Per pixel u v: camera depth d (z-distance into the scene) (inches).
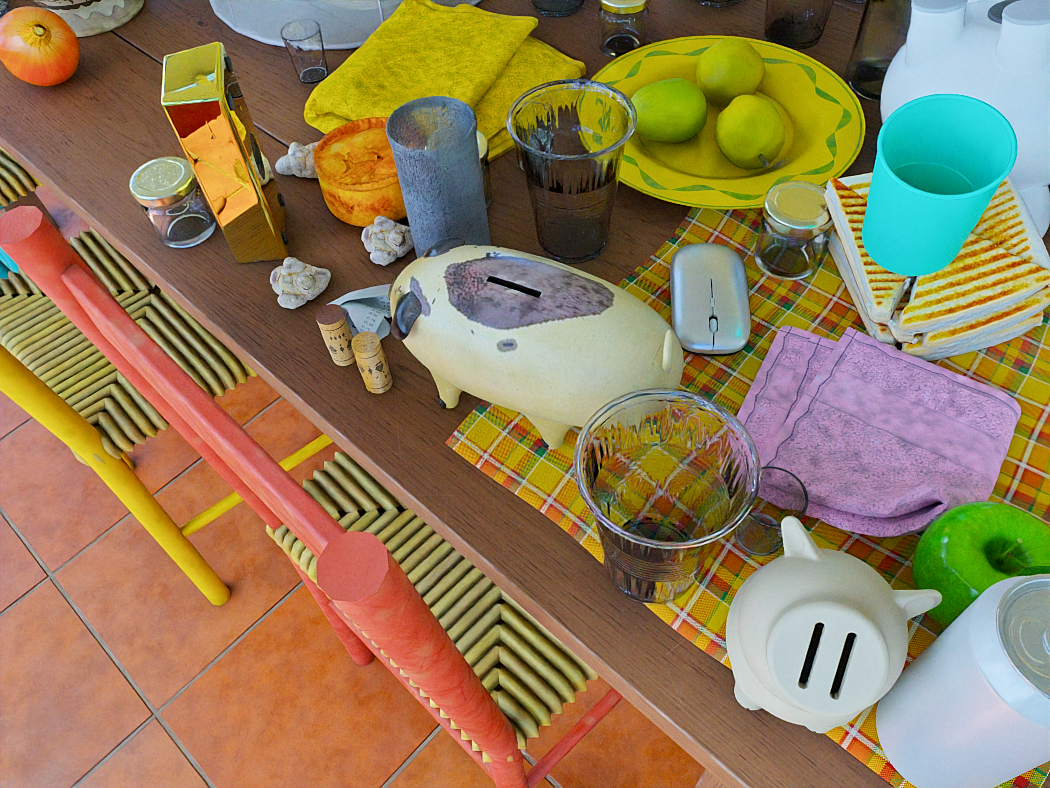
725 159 28.83
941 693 14.28
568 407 19.28
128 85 34.09
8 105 33.72
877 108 30.55
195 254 27.79
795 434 21.54
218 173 24.32
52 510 56.32
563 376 18.84
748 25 34.29
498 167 29.63
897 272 21.78
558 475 21.91
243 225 26.00
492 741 26.05
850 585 14.92
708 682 18.57
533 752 45.48
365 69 30.89
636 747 45.36
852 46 33.01
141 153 31.28
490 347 19.28
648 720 46.18
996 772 14.49
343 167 27.07
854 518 20.21
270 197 26.32
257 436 59.09
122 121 32.59
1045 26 22.09
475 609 31.92
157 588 52.49
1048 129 23.17
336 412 23.57
